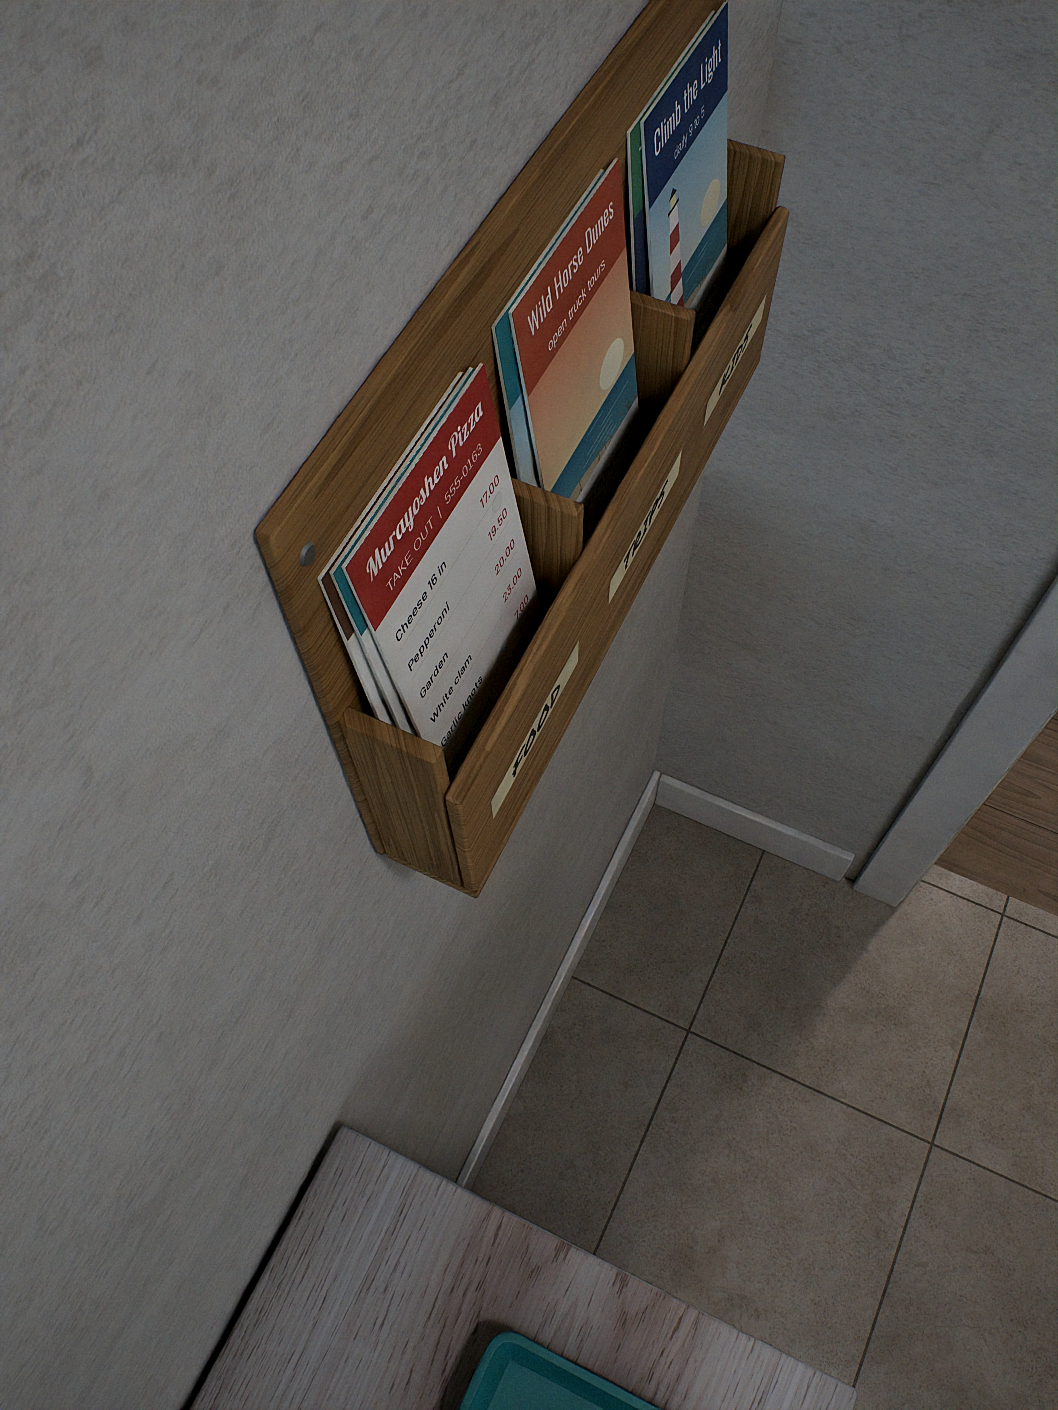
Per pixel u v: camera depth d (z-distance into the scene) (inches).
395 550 15.87
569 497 21.44
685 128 20.79
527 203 16.29
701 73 20.64
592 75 17.46
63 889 12.59
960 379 32.54
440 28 12.86
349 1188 26.70
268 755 16.22
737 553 43.84
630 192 19.85
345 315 13.46
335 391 13.95
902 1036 58.75
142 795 13.41
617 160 18.59
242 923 17.69
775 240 23.98
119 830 13.22
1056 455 33.17
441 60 13.16
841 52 26.41
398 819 19.86
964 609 40.54
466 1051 41.68
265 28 10.13
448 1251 26.01
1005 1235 54.13
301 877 19.29
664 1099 57.57
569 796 40.92
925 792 50.79
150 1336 21.12
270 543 13.38
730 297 22.94
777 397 36.34
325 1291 25.66
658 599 42.30
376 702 17.51
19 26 7.75
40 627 10.52
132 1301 19.52
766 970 60.56
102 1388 19.77
